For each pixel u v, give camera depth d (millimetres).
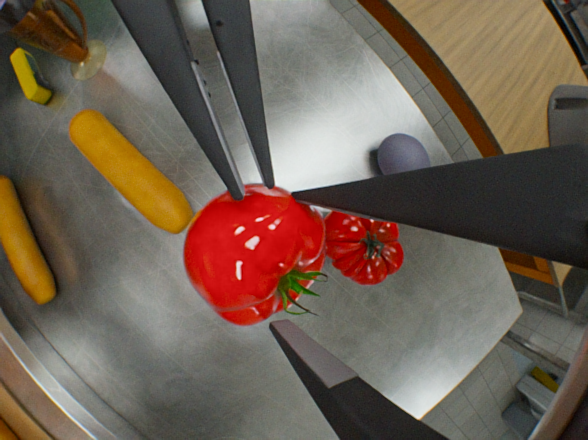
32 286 235
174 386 313
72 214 280
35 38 157
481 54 297
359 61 310
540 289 1172
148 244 296
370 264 273
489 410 1548
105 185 284
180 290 305
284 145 307
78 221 282
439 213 63
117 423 288
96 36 264
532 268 414
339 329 333
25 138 261
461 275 352
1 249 265
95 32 263
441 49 289
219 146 96
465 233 56
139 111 283
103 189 284
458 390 1459
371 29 1200
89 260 288
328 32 302
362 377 345
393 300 340
